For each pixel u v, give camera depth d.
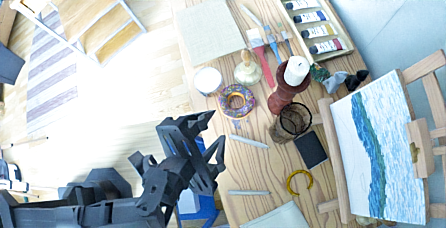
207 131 0.652
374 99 0.385
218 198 1.291
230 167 0.620
